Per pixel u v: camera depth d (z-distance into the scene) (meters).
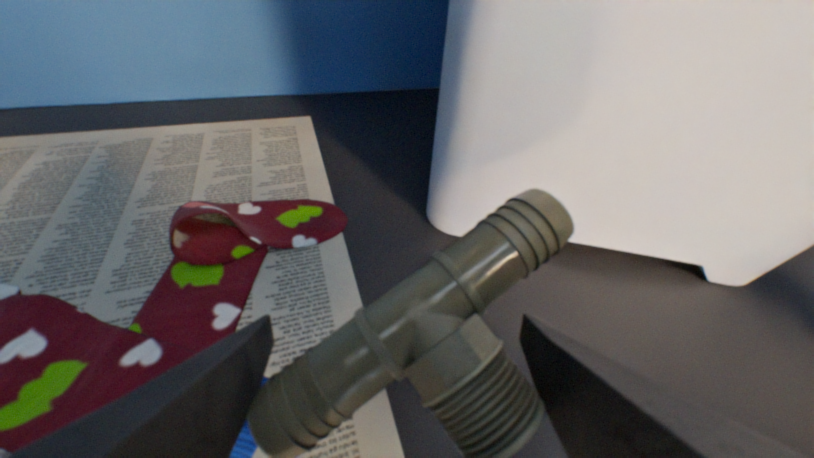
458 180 0.205
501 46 0.146
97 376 0.150
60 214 0.226
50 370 0.152
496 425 0.071
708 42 0.131
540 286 0.215
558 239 0.087
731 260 0.211
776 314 0.214
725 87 0.142
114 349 0.159
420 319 0.081
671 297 0.218
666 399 0.057
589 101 0.156
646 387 0.060
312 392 0.077
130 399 0.056
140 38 0.319
